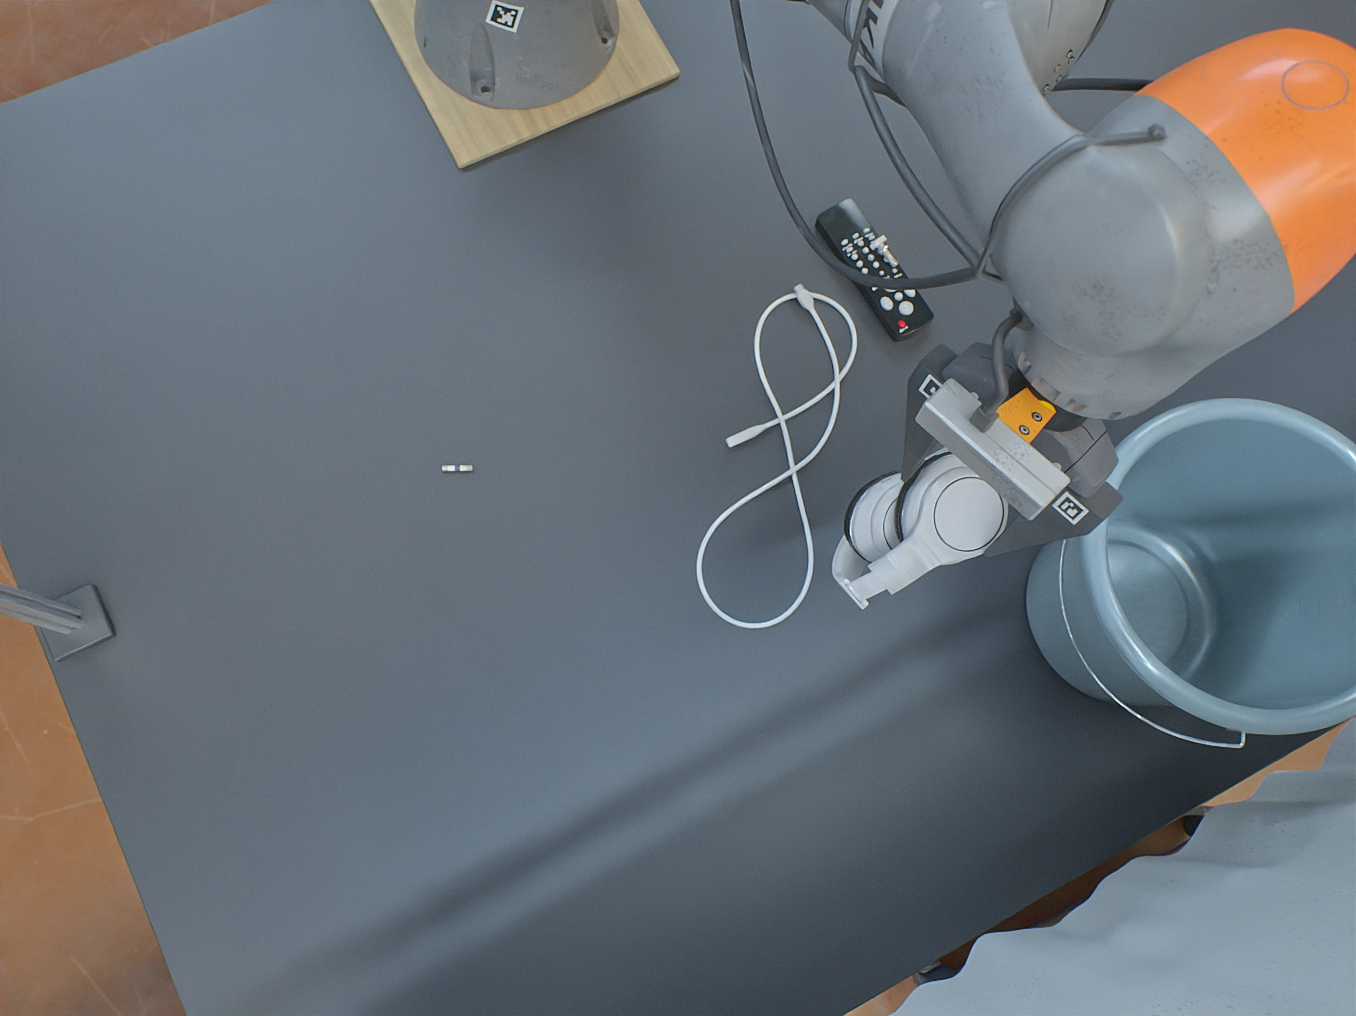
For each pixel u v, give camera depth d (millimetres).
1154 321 502
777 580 1180
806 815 1119
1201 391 1259
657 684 1145
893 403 1237
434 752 1117
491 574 1167
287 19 1326
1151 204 480
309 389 1209
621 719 1135
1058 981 890
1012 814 1129
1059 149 506
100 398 1195
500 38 1215
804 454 1217
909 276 1279
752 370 1240
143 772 1100
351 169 1279
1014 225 531
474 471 1194
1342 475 971
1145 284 493
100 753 1102
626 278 1261
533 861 1095
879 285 675
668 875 1098
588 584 1169
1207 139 490
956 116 557
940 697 1156
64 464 1175
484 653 1145
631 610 1164
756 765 1129
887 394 1240
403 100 1306
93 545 1155
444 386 1217
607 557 1177
